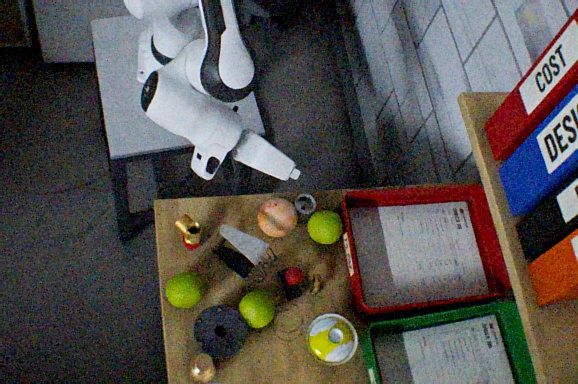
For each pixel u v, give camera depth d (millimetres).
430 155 1788
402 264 1346
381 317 1282
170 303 1202
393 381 1209
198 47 1093
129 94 1609
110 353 1804
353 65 2381
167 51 1505
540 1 1267
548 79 807
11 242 1896
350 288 1300
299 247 1321
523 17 1329
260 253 1190
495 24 1438
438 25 1713
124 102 1594
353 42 2373
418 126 1859
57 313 1824
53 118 2144
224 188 2163
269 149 1131
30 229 1933
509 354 1294
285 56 2499
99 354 1795
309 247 1326
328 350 1151
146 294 1921
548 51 805
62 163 2070
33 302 1822
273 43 2519
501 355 1283
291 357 1201
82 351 1787
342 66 2499
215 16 1025
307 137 2337
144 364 1812
